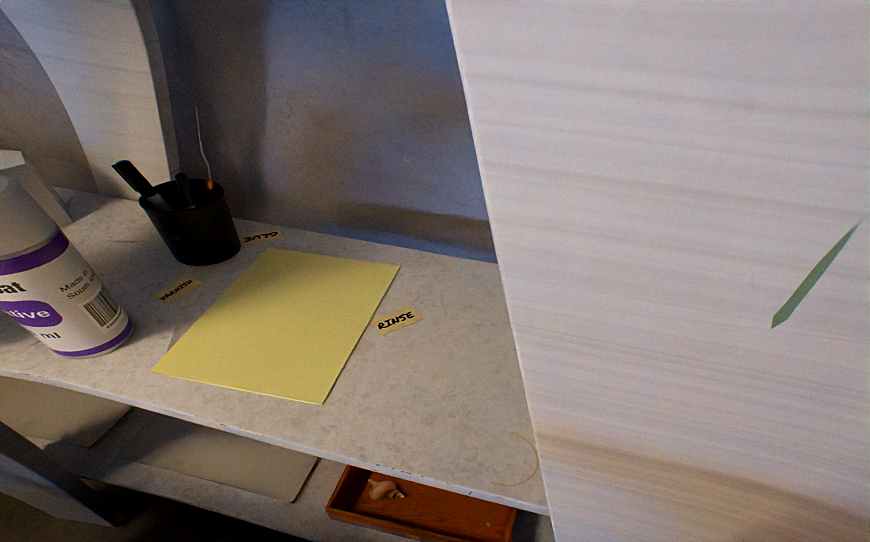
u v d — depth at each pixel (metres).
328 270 0.542
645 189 0.102
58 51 0.501
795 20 0.074
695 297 0.122
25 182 0.546
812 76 0.079
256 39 0.548
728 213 0.101
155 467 0.799
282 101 0.606
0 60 0.679
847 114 0.082
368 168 0.652
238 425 0.387
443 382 0.426
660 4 0.076
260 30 0.538
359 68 0.545
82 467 0.800
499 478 0.358
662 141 0.093
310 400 0.406
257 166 0.703
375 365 0.439
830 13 0.073
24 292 0.362
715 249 0.109
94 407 0.878
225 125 0.660
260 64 0.571
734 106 0.085
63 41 0.490
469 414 0.402
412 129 0.587
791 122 0.085
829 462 0.162
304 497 0.767
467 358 0.449
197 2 0.532
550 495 0.254
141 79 0.498
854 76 0.078
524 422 0.397
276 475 0.785
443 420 0.396
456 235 0.703
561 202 0.110
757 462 0.175
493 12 0.083
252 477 0.780
